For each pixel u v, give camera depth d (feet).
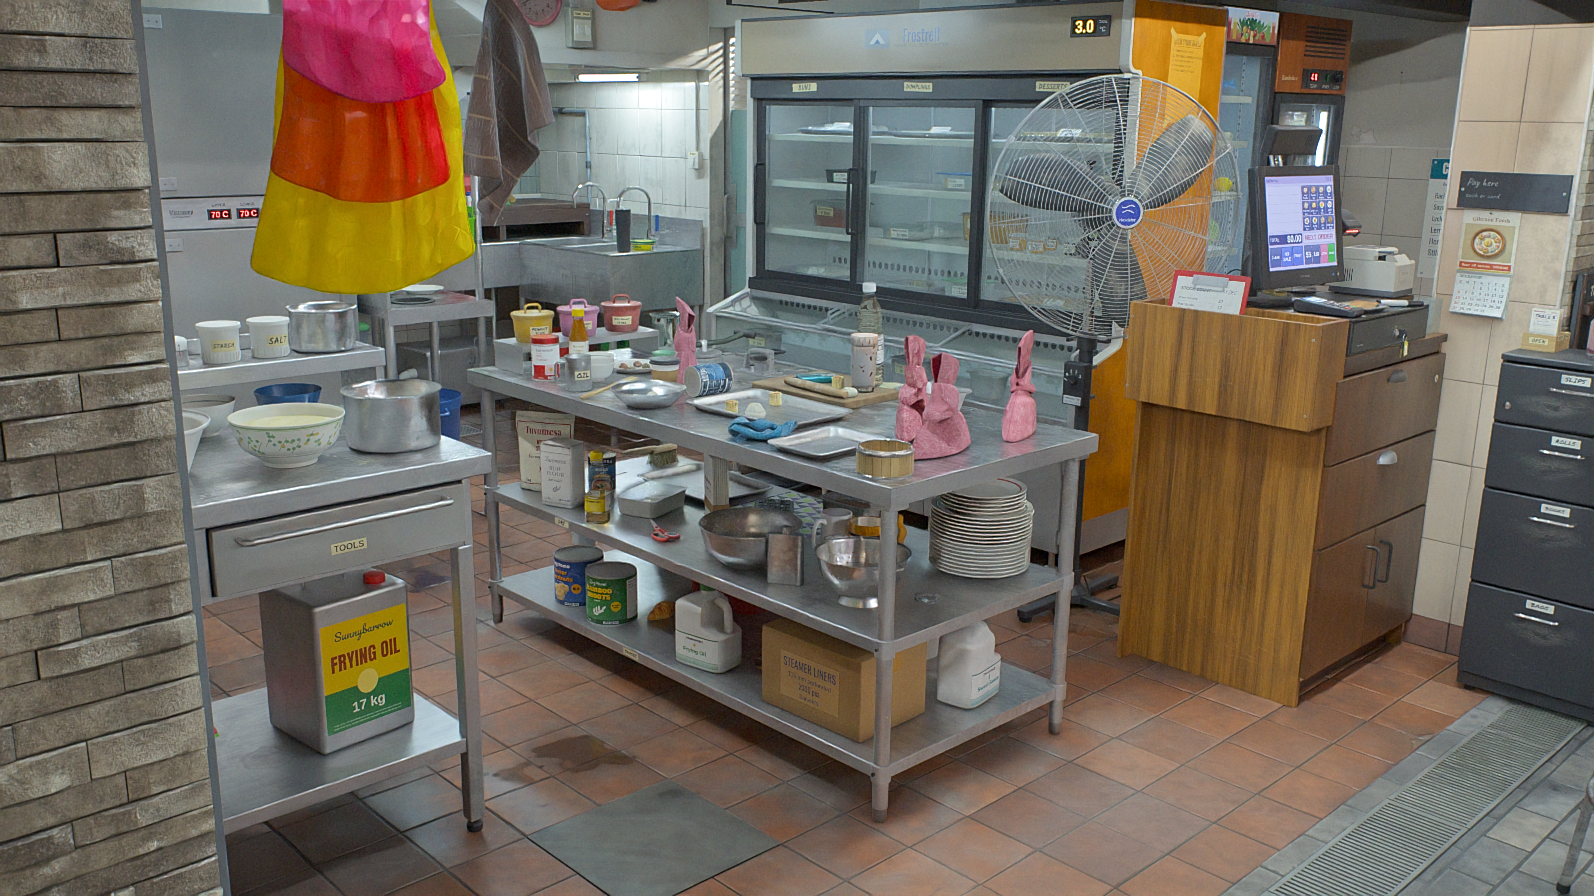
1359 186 20.207
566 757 11.324
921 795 10.794
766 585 11.185
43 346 3.705
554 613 13.345
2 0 3.487
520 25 11.832
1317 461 11.935
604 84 24.951
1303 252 12.457
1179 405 12.369
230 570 8.378
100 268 3.756
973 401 16.349
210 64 14.949
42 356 3.709
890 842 10.088
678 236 23.927
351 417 9.341
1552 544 12.105
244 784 9.188
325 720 9.543
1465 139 12.896
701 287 23.712
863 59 17.442
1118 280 13.604
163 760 4.156
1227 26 15.846
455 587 9.663
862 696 10.554
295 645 9.561
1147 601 13.470
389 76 4.417
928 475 9.882
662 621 13.120
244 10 17.442
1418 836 10.282
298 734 9.774
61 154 3.620
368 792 10.699
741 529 12.081
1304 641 12.316
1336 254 12.763
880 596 9.913
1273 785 11.036
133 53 3.716
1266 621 12.548
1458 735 12.000
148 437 3.919
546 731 11.793
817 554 10.860
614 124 24.925
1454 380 13.334
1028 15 15.501
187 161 14.974
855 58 17.540
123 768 4.056
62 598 3.845
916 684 11.045
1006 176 13.098
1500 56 12.558
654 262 22.895
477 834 10.109
